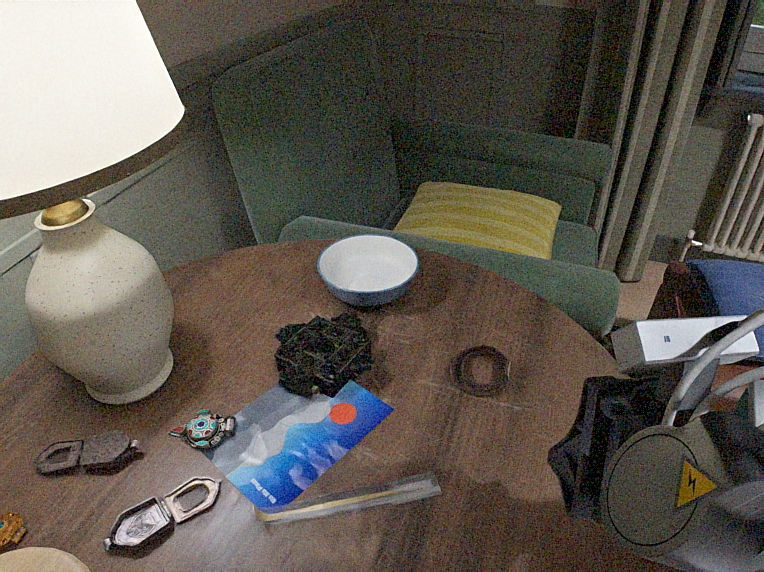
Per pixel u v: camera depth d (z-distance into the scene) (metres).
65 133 0.331
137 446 0.501
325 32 1.207
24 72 0.304
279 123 0.985
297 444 0.527
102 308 0.471
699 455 0.190
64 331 0.466
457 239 1.148
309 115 1.067
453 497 0.479
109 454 0.490
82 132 0.339
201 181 1.069
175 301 0.715
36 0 0.298
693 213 1.938
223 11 1.003
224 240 1.199
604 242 1.856
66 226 0.450
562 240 1.337
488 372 0.610
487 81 1.923
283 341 0.611
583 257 1.287
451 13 1.817
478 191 1.320
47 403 0.560
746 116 1.612
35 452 0.505
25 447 0.510
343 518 0.461
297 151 1.041
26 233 0.689
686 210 1.941
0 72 0.296
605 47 1.595
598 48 1.598
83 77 0.332
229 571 0.417
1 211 0.321
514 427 0.545
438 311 0.699
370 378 0.603
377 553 0.434
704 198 1.888
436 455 0.518
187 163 1.013
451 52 1.902
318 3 1.373
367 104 1.343
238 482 0.489
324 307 0.706
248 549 0.434
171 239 1.014
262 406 0.567
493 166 1.467
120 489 0.477
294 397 0.578
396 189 1.585
